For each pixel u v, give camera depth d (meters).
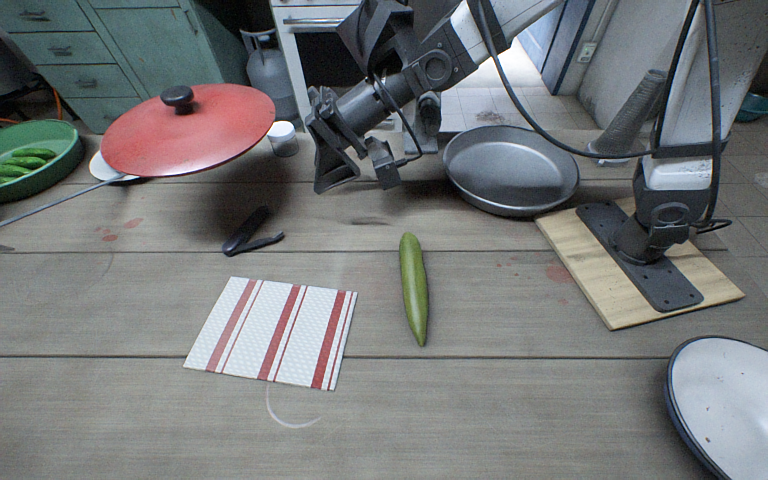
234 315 0.439
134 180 0.626
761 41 0.253
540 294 0.454
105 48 1.588
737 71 0.272
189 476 0.331
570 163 0.589
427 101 0.481
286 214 0.561
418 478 0.326
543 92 2.389
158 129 0.413
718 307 0.437
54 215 0.570
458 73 0.346
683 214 0.368
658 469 0.327
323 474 0.330
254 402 0.373
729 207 1.627
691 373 0.374
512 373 0.388
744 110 2.014
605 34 2.017
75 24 1.505
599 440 0.344
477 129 0.655
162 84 1.737
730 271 0.472
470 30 0.311
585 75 2.230
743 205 1.634
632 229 0.438
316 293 0.460
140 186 0.615
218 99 0.459
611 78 1.962
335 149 0.402
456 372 0.390
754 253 1.449
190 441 0.350
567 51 2.133
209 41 1.574
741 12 0.241
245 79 1.949
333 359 0.399
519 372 0.389
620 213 0.519
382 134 0.708
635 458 0.333
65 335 0.429
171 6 1.445
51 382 0.392
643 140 1.994
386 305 0.448
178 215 0.565
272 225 0.546
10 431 0.360
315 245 0.517
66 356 0.414
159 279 0.482
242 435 0.353
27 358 0.411
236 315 0.439
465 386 0.380
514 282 0.467
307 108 1.785
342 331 0.422
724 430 0.347
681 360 0.370
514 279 0.470
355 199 0.581
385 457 0.338
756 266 1.405
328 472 0.331
